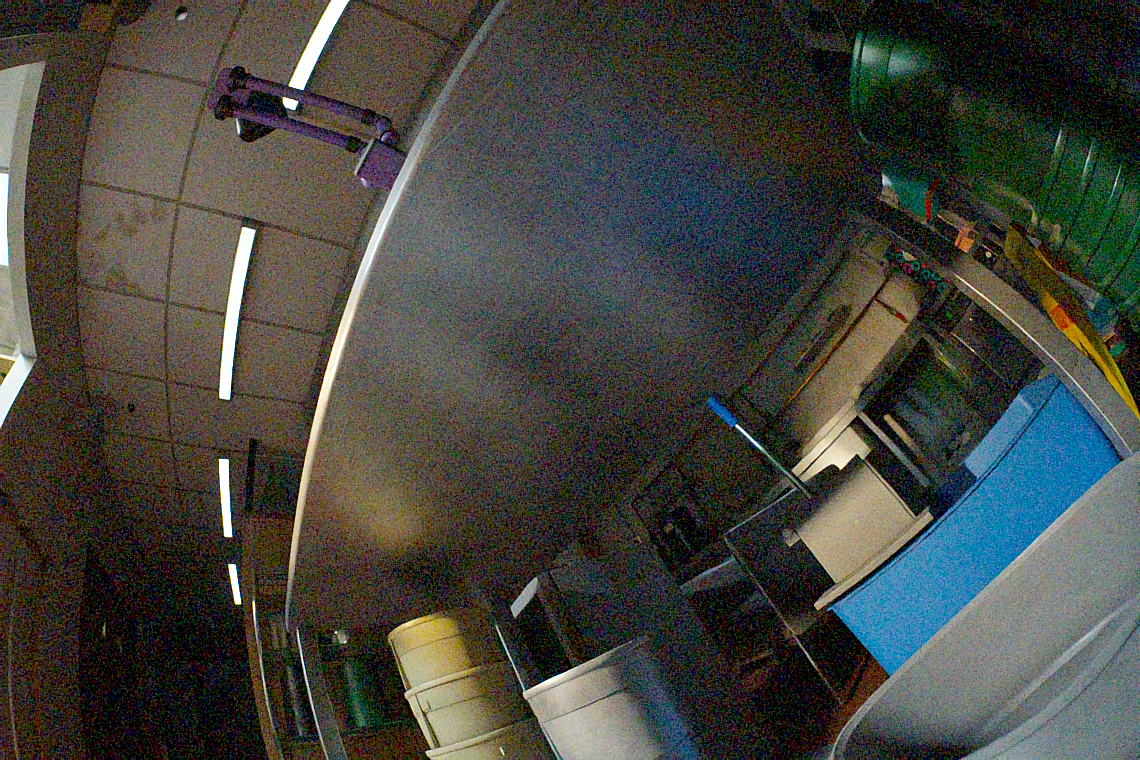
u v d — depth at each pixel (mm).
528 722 535
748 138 358
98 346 1411
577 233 359
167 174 1208
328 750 469
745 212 430
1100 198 124
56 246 853
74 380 1270
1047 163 173
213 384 2033
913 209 1348
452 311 357
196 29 856
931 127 294
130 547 2182
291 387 2358
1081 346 348
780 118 354
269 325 2020
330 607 641
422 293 331
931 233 393
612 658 425
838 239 2426
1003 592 203
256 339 2028
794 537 646
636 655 441
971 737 146
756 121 346
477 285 350
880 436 1640
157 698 1711
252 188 1514
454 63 1421
